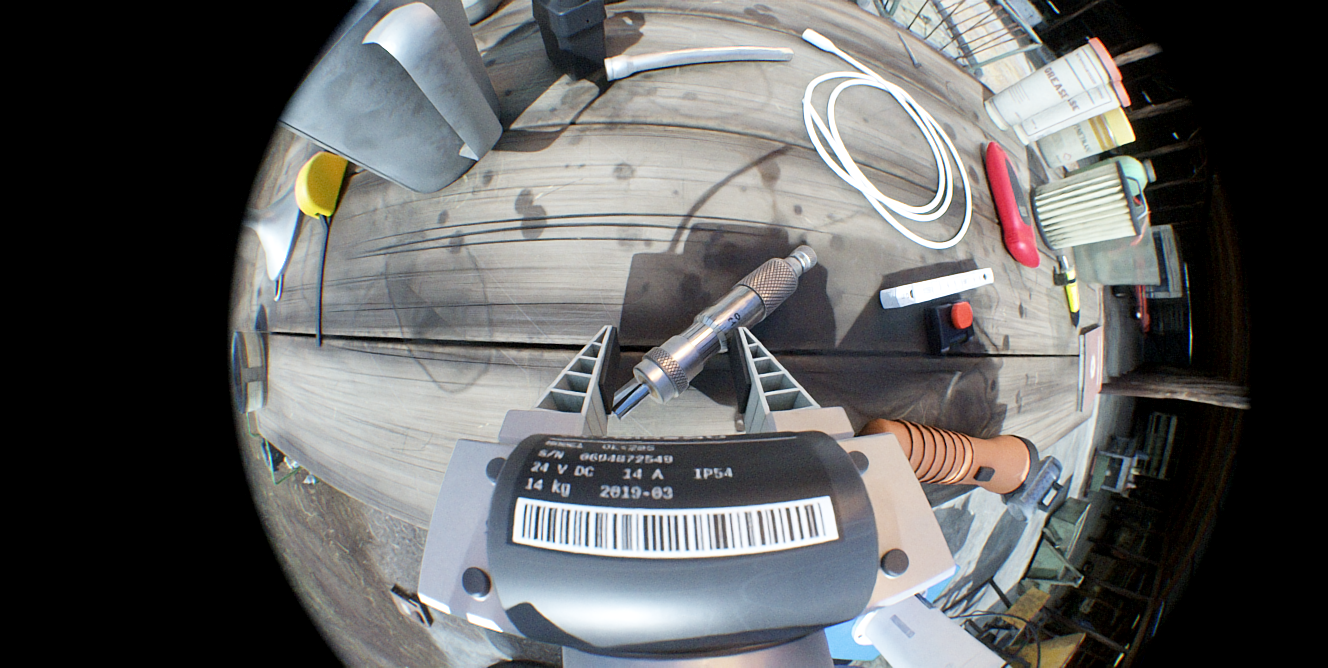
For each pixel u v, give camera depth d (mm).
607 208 163
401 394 125
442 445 135
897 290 189
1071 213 228
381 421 117
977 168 252
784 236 191
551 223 155
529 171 149
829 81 202
